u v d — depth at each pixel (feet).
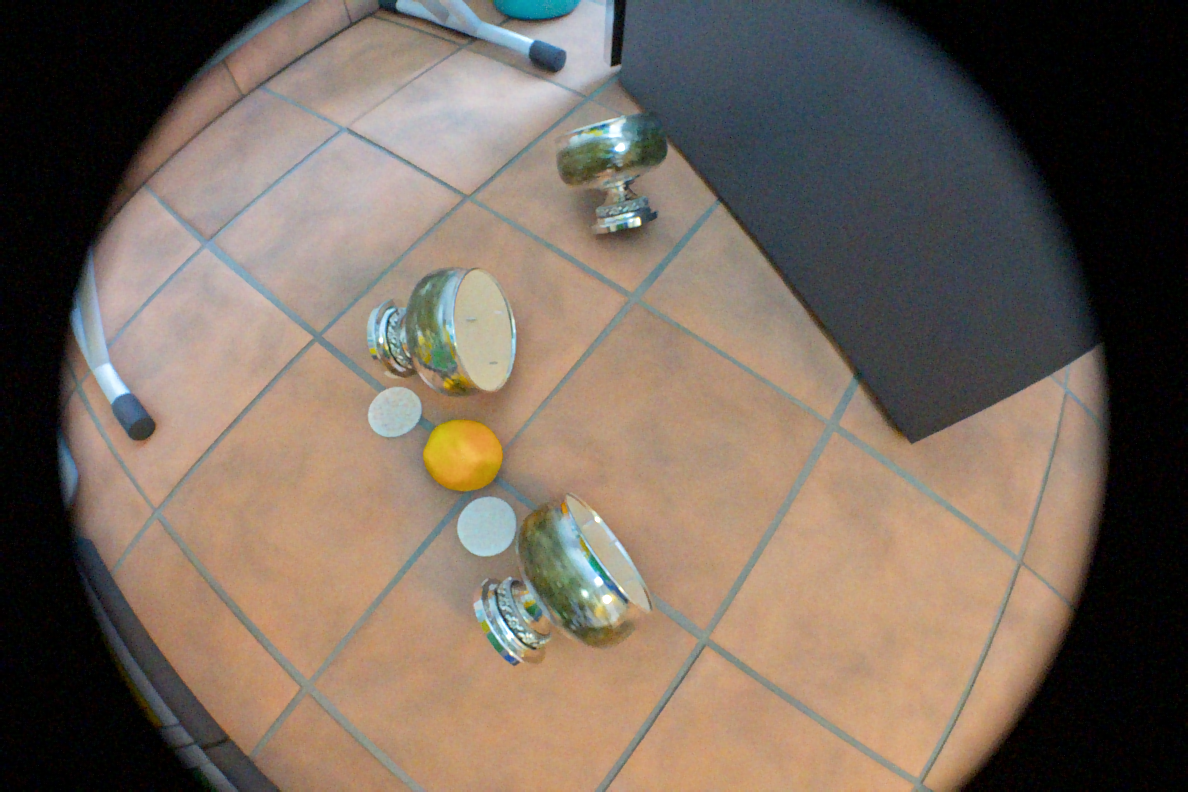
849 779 1.136
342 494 1.398
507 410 1.495
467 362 1.254
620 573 1.118
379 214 1.773
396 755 1.156
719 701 1.214
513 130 1.939
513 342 1.511
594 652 1.257
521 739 1.179
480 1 2.347
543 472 1.431
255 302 1.631
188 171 1.894
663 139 1.435
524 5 2.162
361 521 1.372
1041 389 1.553
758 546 1.370
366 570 1.325
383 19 2.320
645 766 1.156
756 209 1.617
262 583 1.301
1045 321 0.867
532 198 1.805
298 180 1.849
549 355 1.564
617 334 1.596
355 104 2.022
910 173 1.025
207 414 1.478
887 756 1.158
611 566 1.087
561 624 0.971
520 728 1.188
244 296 1.642
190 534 1.341
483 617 1.057
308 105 2.035
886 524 1.385
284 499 1.388
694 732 1.186
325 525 1.365
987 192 0.867
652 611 1.057
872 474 1.440
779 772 1.148
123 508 1.360
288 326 1.594
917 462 1.458
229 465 1.420
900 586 1.321
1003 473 1.444
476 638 1.266
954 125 0.857
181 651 1.217
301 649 1.244
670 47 1.581
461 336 1.226
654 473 1.434
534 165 1.866
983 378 1.086
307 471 1.420
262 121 1.996
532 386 1.525
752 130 1.443
